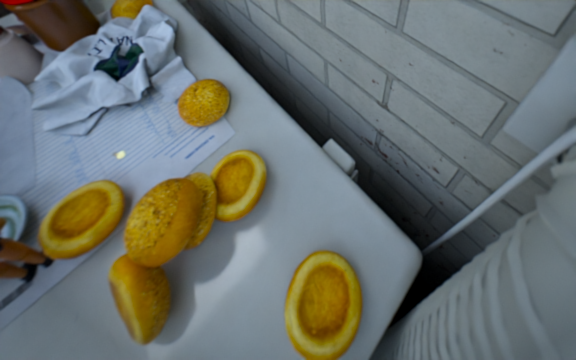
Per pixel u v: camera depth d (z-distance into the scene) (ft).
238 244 1.111
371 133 1.571
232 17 2.360
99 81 1.424
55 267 1.065
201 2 2.874
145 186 1.253
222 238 1.124
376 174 1.822
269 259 1.078
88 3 2.119
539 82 0.682
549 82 0.660
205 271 1.056
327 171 1.291
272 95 2.704
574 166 0.501
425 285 2.267
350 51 1.297
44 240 1.014
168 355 0.914
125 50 1.750
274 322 0.963
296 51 1.748
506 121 0.836
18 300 1.003
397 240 1.114
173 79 1.613
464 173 1.143
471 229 1.324
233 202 1.107
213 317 0.972
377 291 1.013
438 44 0.899
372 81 1.291
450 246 1.577
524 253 0.503
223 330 0.951
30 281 1.038
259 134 1.414
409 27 0.953
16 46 1.542
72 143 1.389
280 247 1.103
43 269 1.061
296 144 1.377
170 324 0.962
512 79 0.773
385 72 1.183
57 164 1.321
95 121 1.443
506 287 0.509
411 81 1.090
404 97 1.175
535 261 0.470
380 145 1.566
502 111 0.852
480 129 0.955
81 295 1.014
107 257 1.087
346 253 1.088
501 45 0.746
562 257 0.439
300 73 1.886
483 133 0.954
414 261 1.073
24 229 1.094
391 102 1.266
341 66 1.430
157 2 2.117
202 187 1.076
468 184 1.161
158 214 0.928
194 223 0.943
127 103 1.508
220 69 1.689
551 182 0.855
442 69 0.941
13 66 1.546
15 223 1.134
